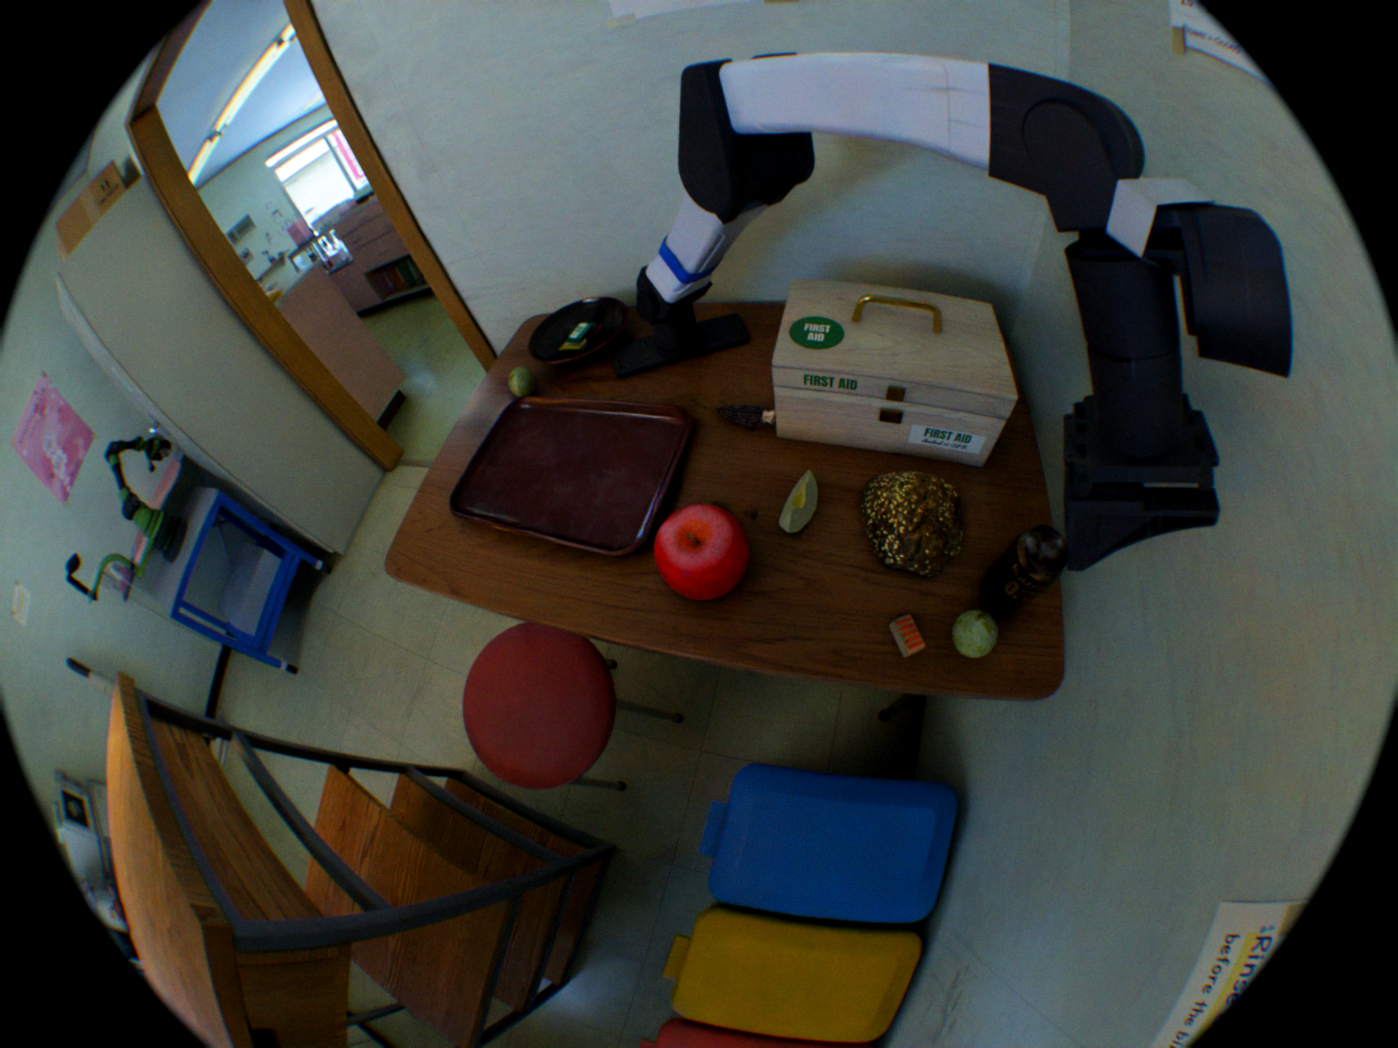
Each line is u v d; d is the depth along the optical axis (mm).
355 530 1579
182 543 865
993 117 104
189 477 1174
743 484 498
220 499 958
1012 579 319
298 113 2072
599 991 675
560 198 569
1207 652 157
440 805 761
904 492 414
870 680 372
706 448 533
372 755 1083
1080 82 185
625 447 549
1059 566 286
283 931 139
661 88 393
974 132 117
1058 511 436
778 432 512
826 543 446
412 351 2245
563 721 646
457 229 633
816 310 451
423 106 399
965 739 601
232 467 973
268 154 2160
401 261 2463
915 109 134
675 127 445
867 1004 346
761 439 525
